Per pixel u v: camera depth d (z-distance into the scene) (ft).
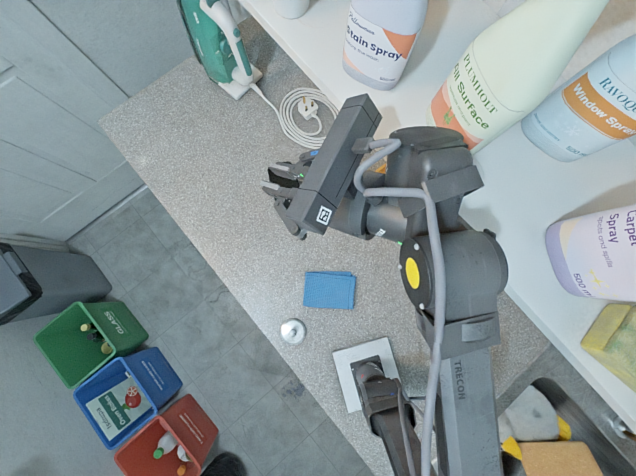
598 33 0.969
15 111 3.043
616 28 0.927
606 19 0.932
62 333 4.406
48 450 3.280
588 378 0.962
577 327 0.953
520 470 2.583
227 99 2.473
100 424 3.870
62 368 4.020
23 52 2.696
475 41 0.732
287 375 4.933
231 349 4.976
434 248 0.555
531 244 0.993
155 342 4.962
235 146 2.408
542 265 0.983
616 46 0.743
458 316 0.591
